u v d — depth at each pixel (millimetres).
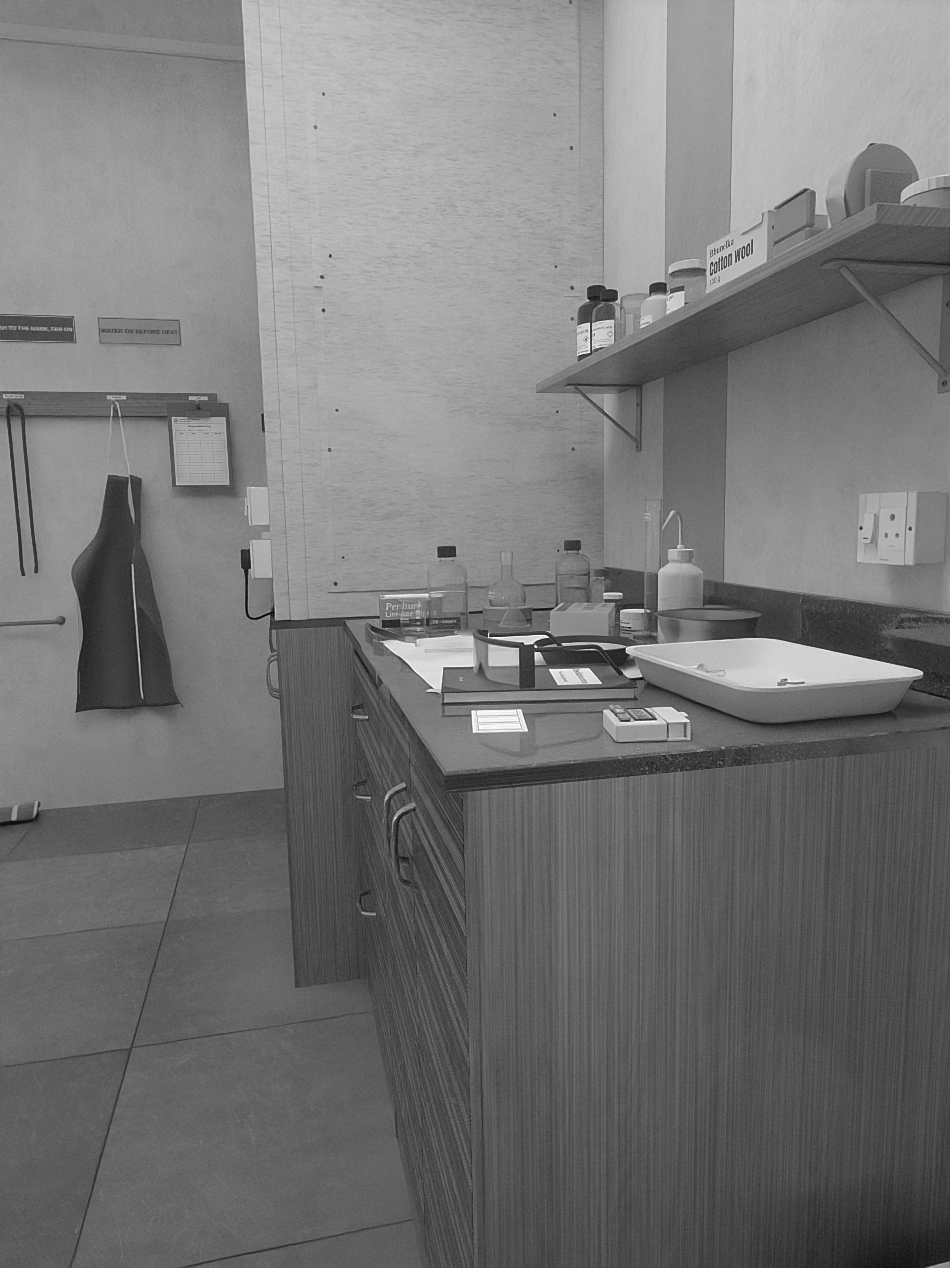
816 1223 910
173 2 3120
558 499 2037
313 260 1842
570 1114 823
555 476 2028
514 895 780
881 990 891
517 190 1922
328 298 1858
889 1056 904
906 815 869
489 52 1870
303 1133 1560
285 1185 1439
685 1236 873
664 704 998
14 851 2947
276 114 1790
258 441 3385
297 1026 1891
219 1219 1371
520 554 2032
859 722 894
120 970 2144
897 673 958
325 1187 1432
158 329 3247
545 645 1325
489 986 786
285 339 1851
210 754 3498
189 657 3430
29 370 3166
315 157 1816
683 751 802
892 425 1092
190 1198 1415
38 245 3121
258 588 3457
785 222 987
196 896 2561
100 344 3208
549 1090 815
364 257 1864
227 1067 1754
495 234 1923
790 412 1305
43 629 3291
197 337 3284
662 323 1275
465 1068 832
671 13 1605
